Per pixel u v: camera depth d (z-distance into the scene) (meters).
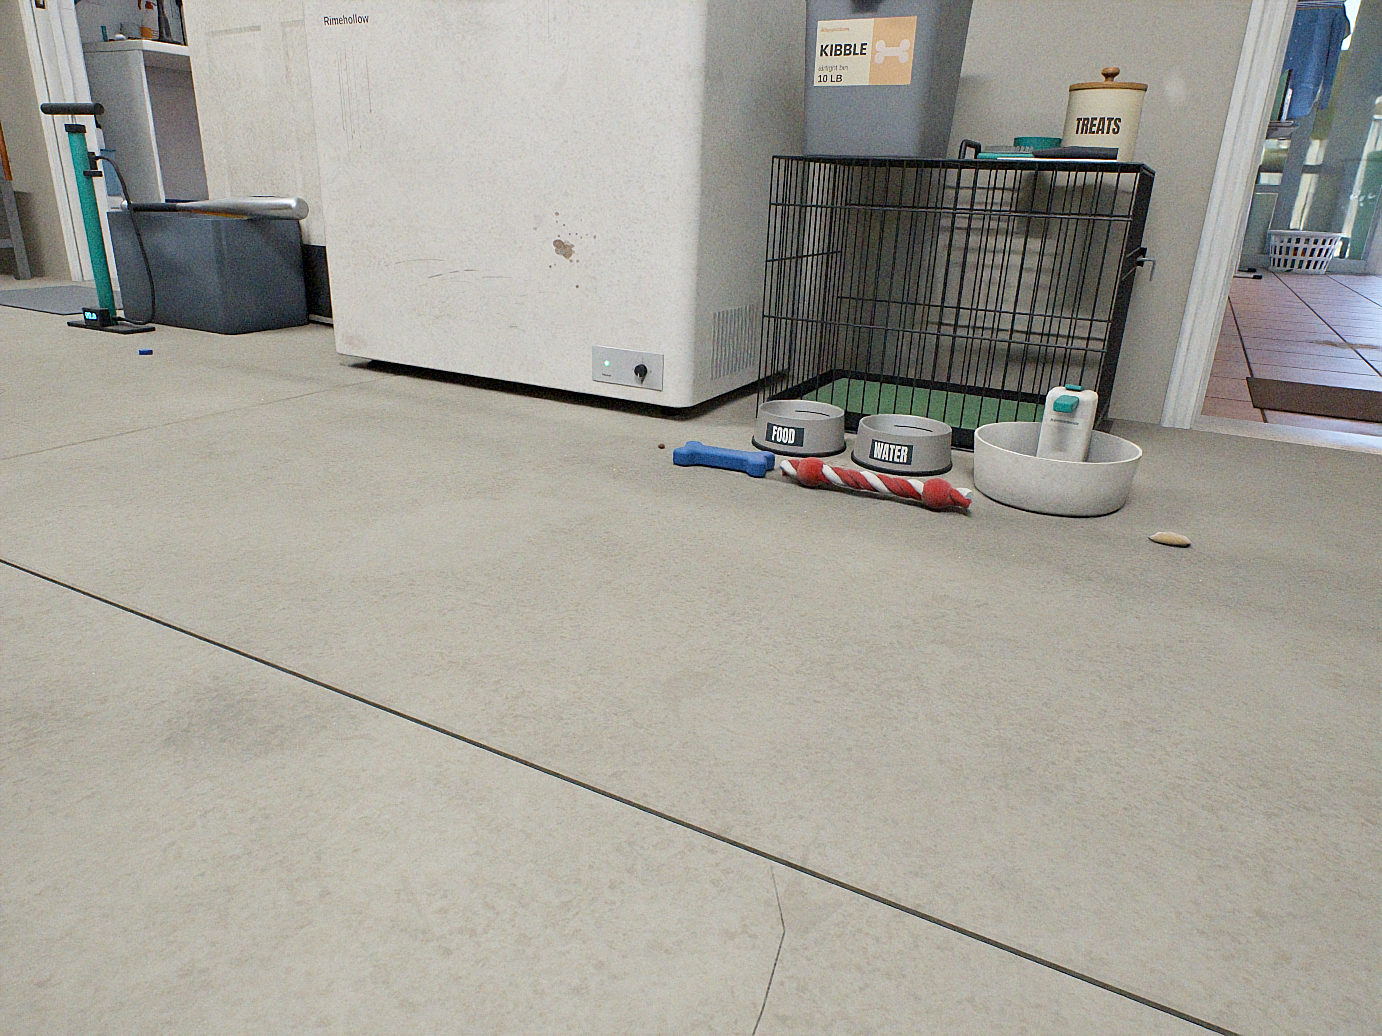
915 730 0.767
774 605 0.988
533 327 1.816
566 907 0.566
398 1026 0.483
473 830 0.630
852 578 1.064
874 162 1.682
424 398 1.850
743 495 1.337
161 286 2.543
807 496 1.343
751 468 1.414
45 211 3.474
